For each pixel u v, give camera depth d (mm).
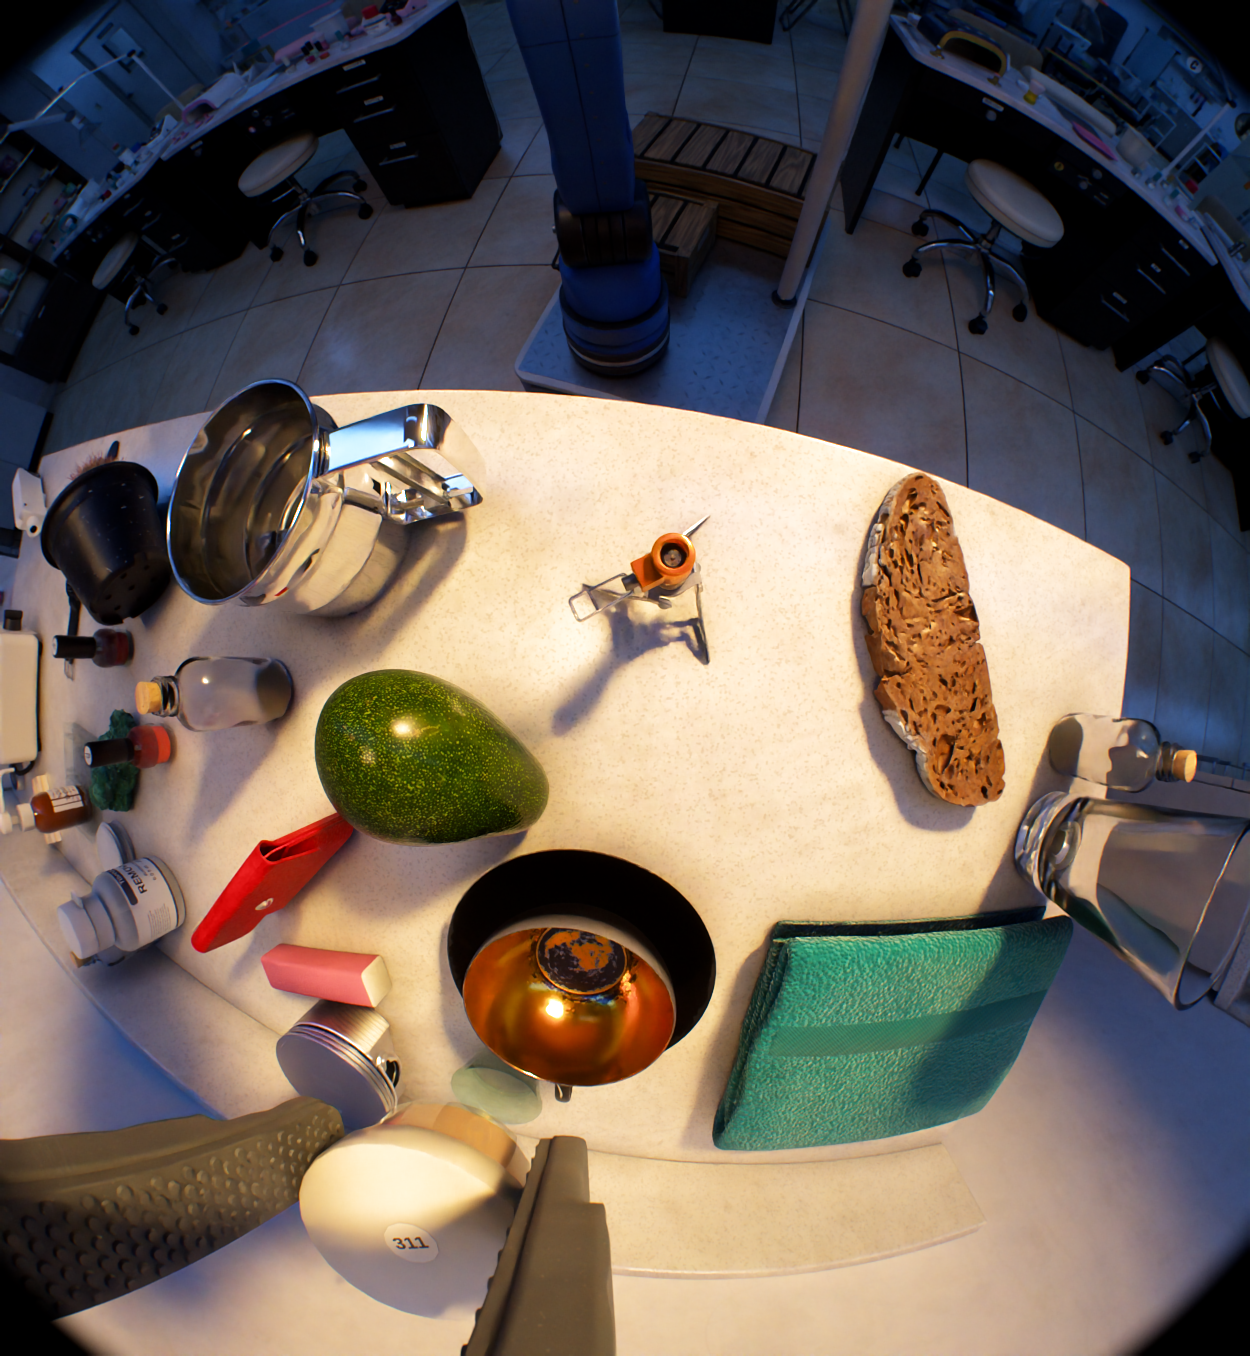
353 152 1228
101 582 191
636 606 236
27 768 285
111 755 204
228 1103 171
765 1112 193
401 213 1195
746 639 232
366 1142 62
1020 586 218
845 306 1080
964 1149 211
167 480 265
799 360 1096
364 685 158
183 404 1276
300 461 231
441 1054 247
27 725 267
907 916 224
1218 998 213
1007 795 219
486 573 242
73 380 1418
